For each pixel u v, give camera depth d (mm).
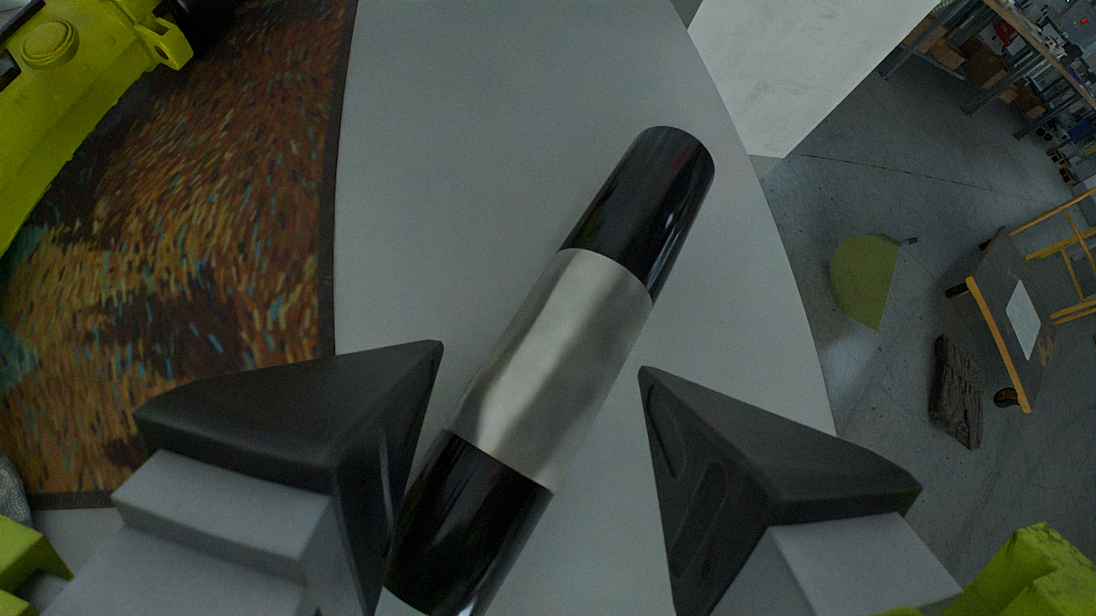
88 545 62
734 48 767
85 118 78
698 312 125
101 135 94
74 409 70
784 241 1363
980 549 1166
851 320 1330
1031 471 1396
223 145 105
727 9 665
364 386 55
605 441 106
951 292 1496
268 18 126
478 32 145
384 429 52
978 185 2118
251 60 117
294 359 93
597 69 151
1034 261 2092
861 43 748
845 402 1211
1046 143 3576
